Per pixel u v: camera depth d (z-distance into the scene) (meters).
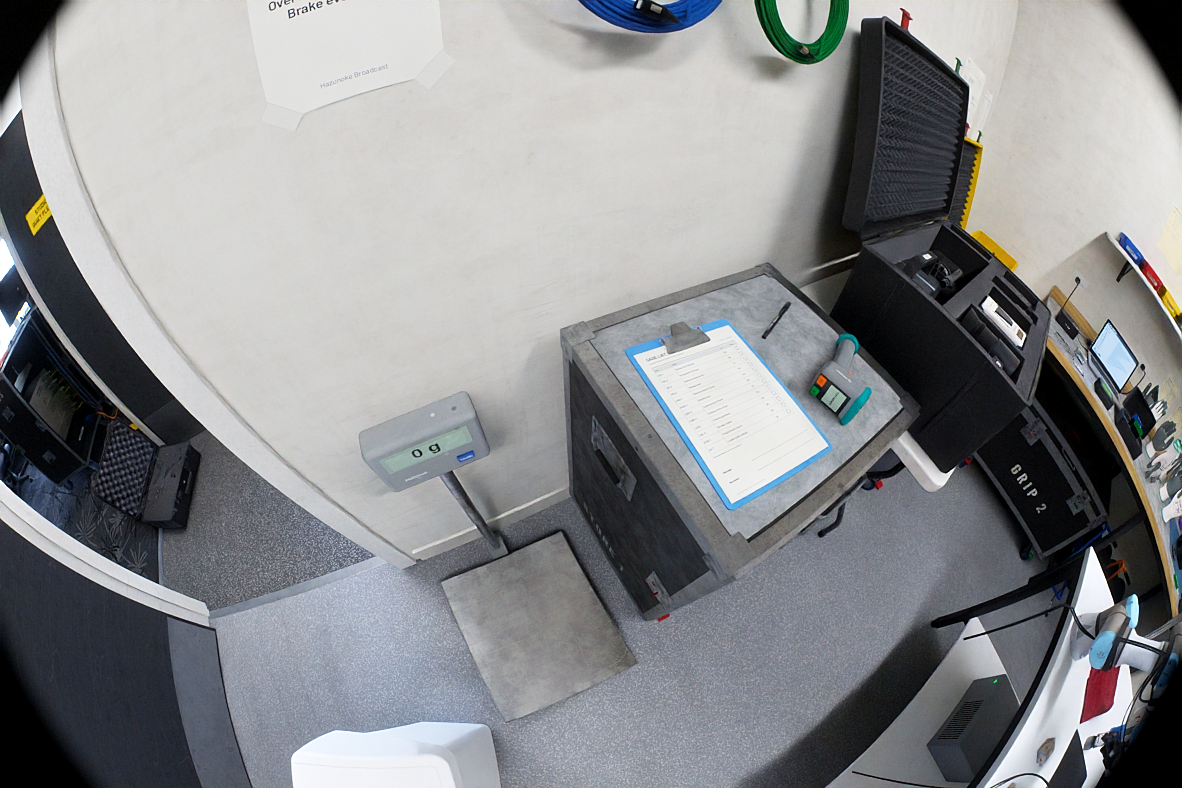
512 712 0.896
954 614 0.924
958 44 0.571
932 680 0.726
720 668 1.046
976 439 0.581
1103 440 0.844
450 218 0.503
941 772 0.469
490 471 1.051
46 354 0.788
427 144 0.409
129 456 1.051
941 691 0.688
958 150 0.806
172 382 0.380
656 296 0.853
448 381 0.732
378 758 0.430
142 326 0.301
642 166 0.586
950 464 0.659
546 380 0.881
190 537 1.138
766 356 0.692
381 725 0.858
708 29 0.427
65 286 0.546
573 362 0.727
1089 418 0.944
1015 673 0.728
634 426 0.593
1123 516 0.639
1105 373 0.729
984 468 1.318
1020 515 1.109
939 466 0.690
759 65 0.507
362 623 1.084
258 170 0.309
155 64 0.129
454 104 0.387
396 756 0.451
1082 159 0.588
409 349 0.630
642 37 0.410
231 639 0.914
